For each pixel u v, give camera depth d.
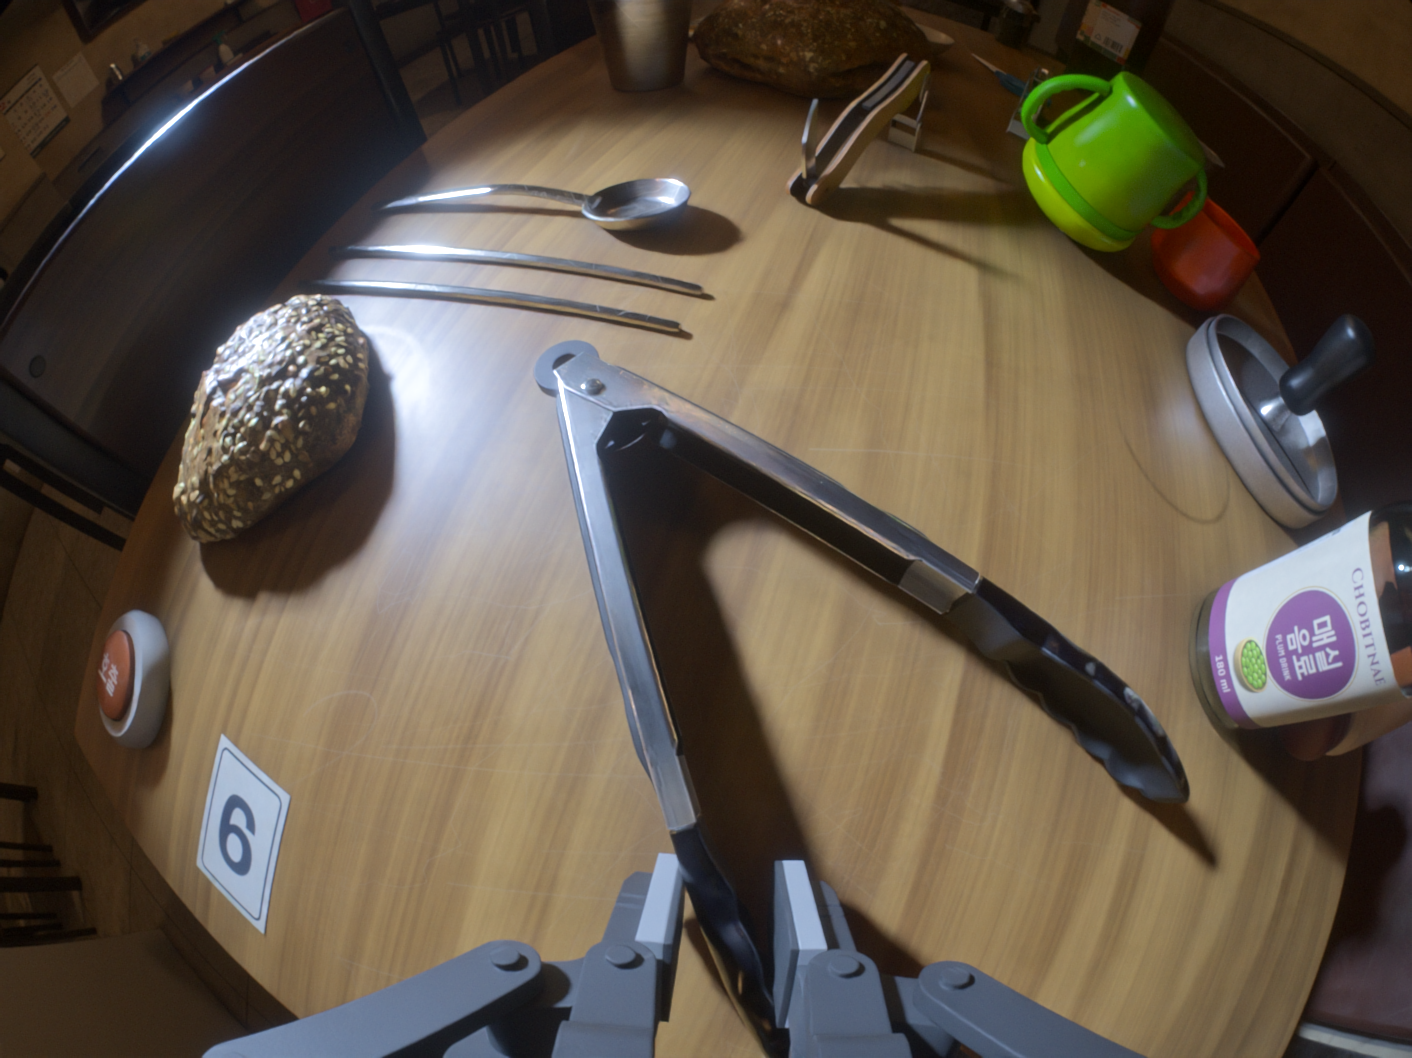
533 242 0.192
